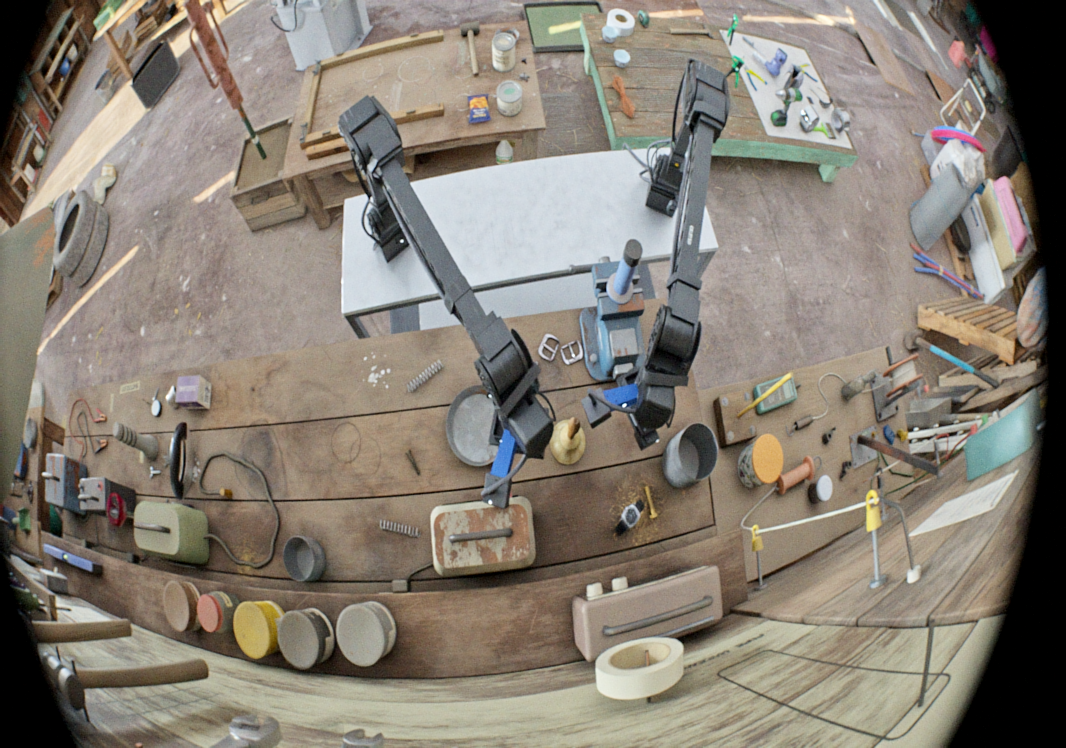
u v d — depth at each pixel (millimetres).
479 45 2068
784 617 565
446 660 762
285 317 2112
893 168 2483
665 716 382
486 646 771
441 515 782
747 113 2097
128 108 2825
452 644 772
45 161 2895
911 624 273
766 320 2088
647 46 2221
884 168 2471
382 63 2051
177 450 925
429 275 756
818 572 720
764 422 1152
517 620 786
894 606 335
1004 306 2146
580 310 1121
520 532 774
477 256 1276
